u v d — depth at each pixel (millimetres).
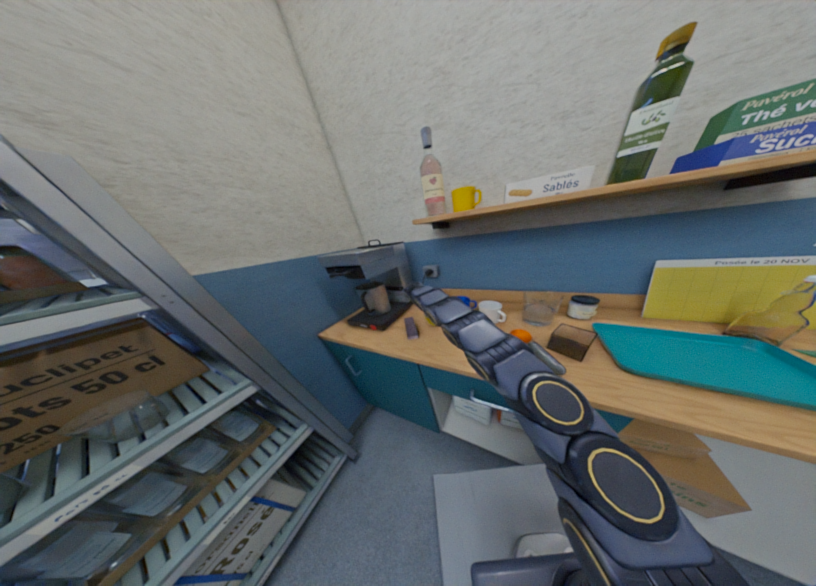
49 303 336
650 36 340
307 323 673
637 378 359
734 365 359
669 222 464
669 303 518
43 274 437
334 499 713
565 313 632
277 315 579
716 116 317
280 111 554
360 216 846
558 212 543
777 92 266
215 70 427
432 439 876
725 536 484
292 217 604
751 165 277
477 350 185
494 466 749
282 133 563
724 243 447
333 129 671
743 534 483
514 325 599
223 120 444
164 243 376
